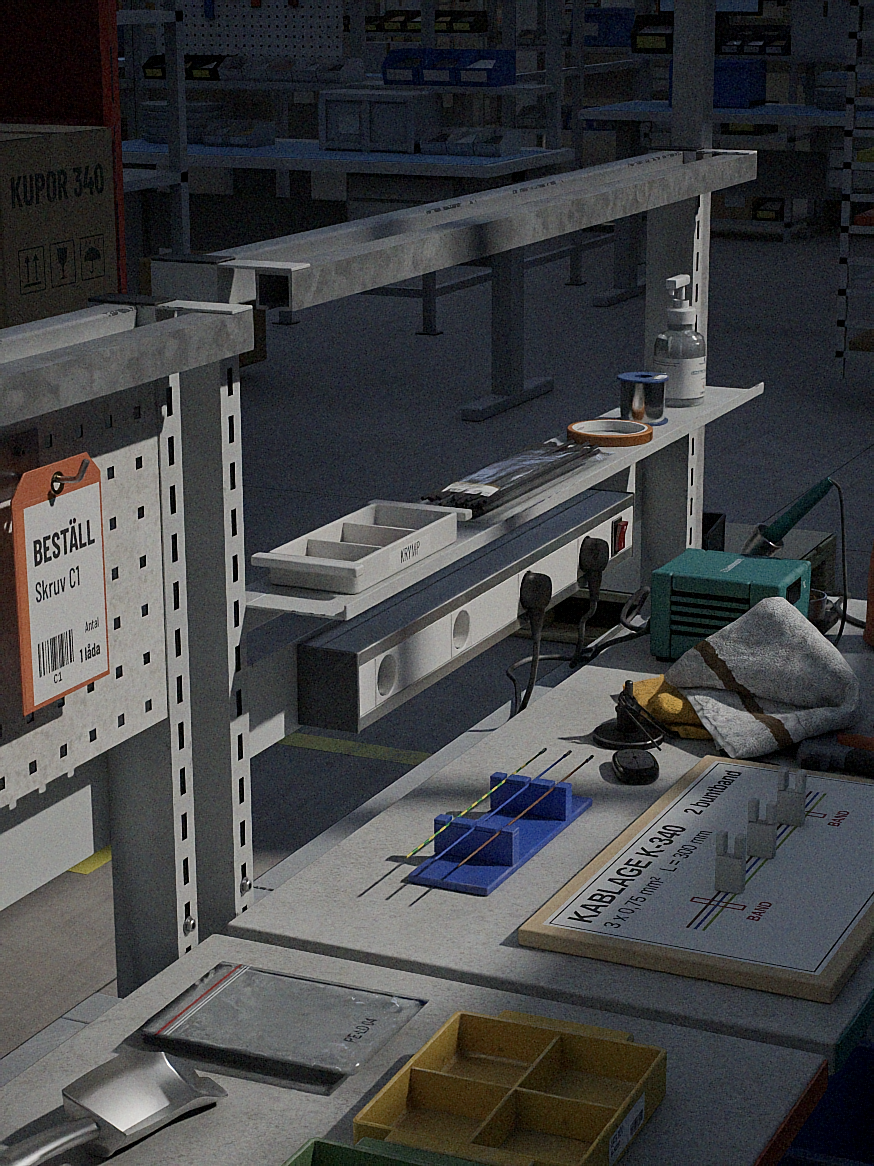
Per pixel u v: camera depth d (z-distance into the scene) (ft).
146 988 5.915
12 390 4.804
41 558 5.166
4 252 13.794
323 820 15.210
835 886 6.407
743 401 8.973
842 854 6.632
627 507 8.799
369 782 15.898
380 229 6.817
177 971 6.012
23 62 17.561
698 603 8.457
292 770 16.136
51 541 5.194
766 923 6.167
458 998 5.851
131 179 21.756
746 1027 5.701
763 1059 5.524
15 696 5.321
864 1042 9.072
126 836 6.092
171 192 22.518
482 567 7.802
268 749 16.561
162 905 6.095
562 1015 5.755
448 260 6.638
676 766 7.496
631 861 6.588
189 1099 5.322
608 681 8.365
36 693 5.203
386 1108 5.151
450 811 7.115
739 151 9.039
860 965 6.030
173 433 5.805
